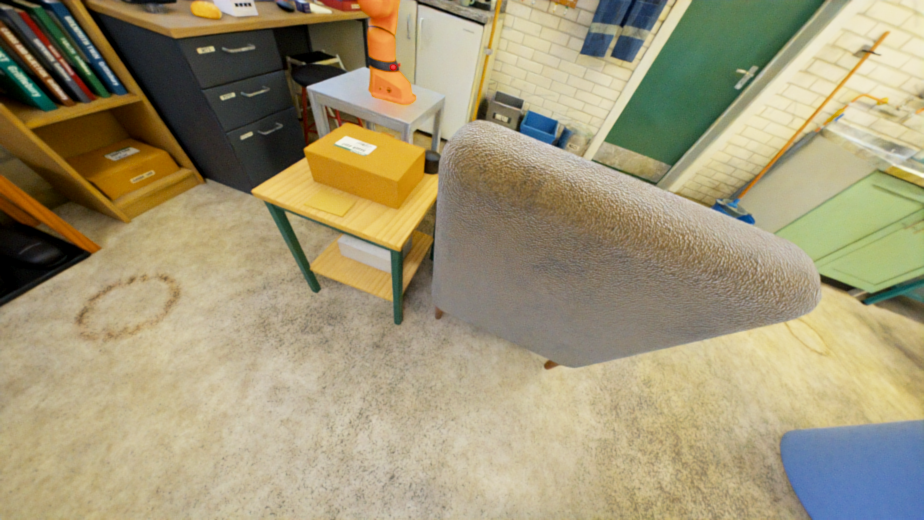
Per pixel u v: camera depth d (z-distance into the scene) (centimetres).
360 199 73.2
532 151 37.4
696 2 167.7
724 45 177.7
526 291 56.6
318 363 91.8
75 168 100.2
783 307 33.9
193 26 84.5
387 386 92.0
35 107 82.2
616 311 49.1
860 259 181.7
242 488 68.5
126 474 65.3
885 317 196.6
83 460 65.1
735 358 136.0
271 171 134.6
